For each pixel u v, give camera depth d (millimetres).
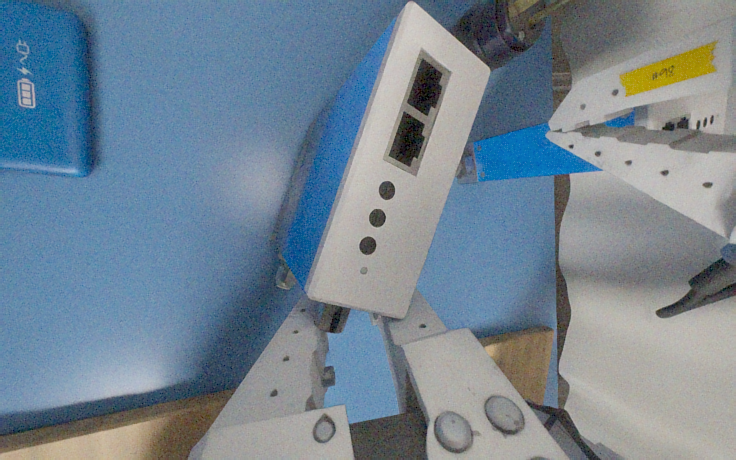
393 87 63
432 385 52
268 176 164
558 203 1418
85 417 145
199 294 158
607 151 95
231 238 161
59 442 132
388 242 69
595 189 264
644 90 81
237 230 161
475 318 256
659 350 251
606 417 310
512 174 175
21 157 114
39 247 128
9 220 123
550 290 297
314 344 77
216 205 155
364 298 69
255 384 66
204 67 143
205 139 148
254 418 59
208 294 160
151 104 137
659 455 270
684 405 235
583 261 273
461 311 247
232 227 160
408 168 69
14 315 128
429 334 74
